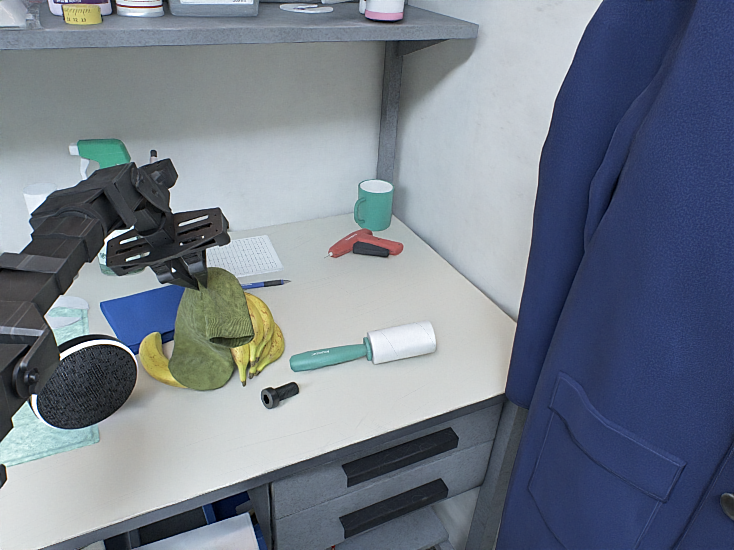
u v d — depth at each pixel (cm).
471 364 91.1
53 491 67.1
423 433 92.2
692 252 47.5
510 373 75.5
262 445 74.7
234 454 73.2
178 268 75.6
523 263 99.8
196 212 70.3
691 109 44.2
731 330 47.8
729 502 49.6
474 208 109.9
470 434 98.6
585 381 61.5
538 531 73.7
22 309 38.7
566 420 64.9
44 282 42.6
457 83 107.2
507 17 91.7
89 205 51.5
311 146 124.2
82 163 96.5
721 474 51.2
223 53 106.6
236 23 81.1
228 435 75.9
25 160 101.1
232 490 70.2
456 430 96.0
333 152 127.4
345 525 92.5
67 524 63.7
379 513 94.7
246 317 80.5
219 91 109.8
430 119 117.9
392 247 118.5
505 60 94.1
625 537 61.9
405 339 87.5
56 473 69.3
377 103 126.0
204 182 117.7
